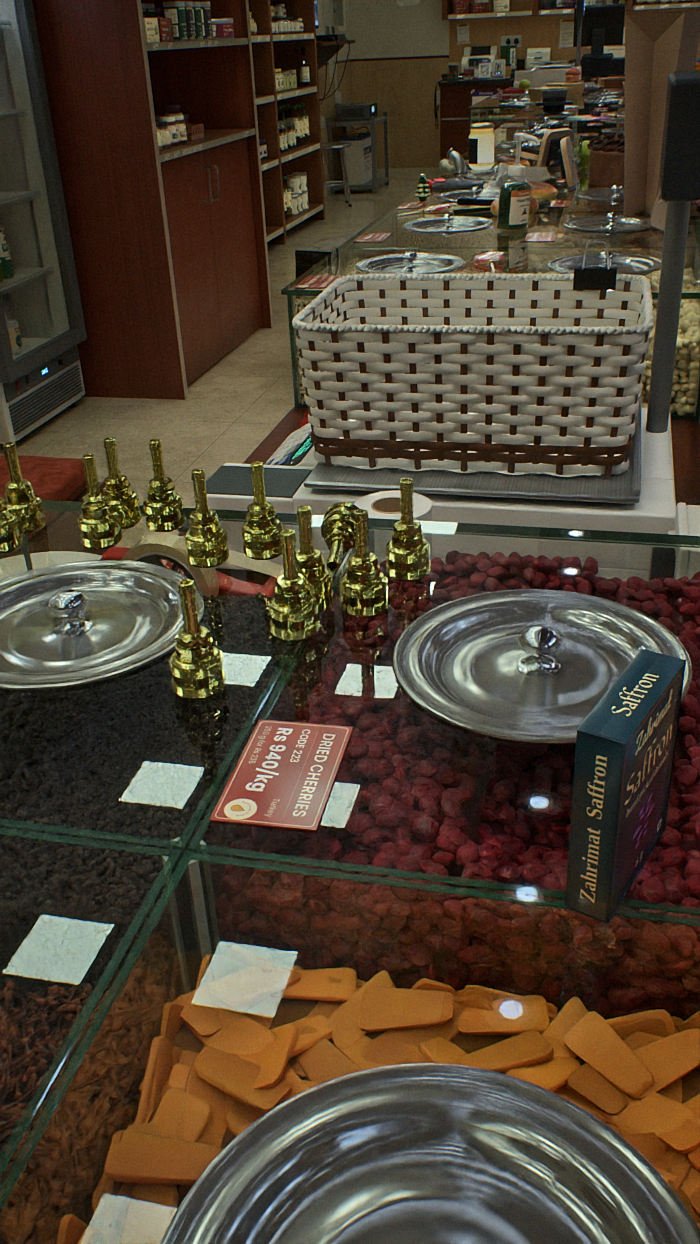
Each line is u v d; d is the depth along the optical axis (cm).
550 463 115.2
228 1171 38.8
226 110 485.8
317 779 59.0
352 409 116.7
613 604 75.0
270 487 122.4
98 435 396.3
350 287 134.8
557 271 176.8
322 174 815.9
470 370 111.6
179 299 428.4
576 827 47.3
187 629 65.4
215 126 490.2
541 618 75.5
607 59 785.5
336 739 62.2
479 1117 40.4
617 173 259.0
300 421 175.7
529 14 921.2
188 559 83.6
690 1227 36.1
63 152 394.4
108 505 86.5
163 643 72.9
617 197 250.6
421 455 117.7
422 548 78.9
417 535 78.8
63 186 400.5
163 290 411.0
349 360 113.7
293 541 70.2
